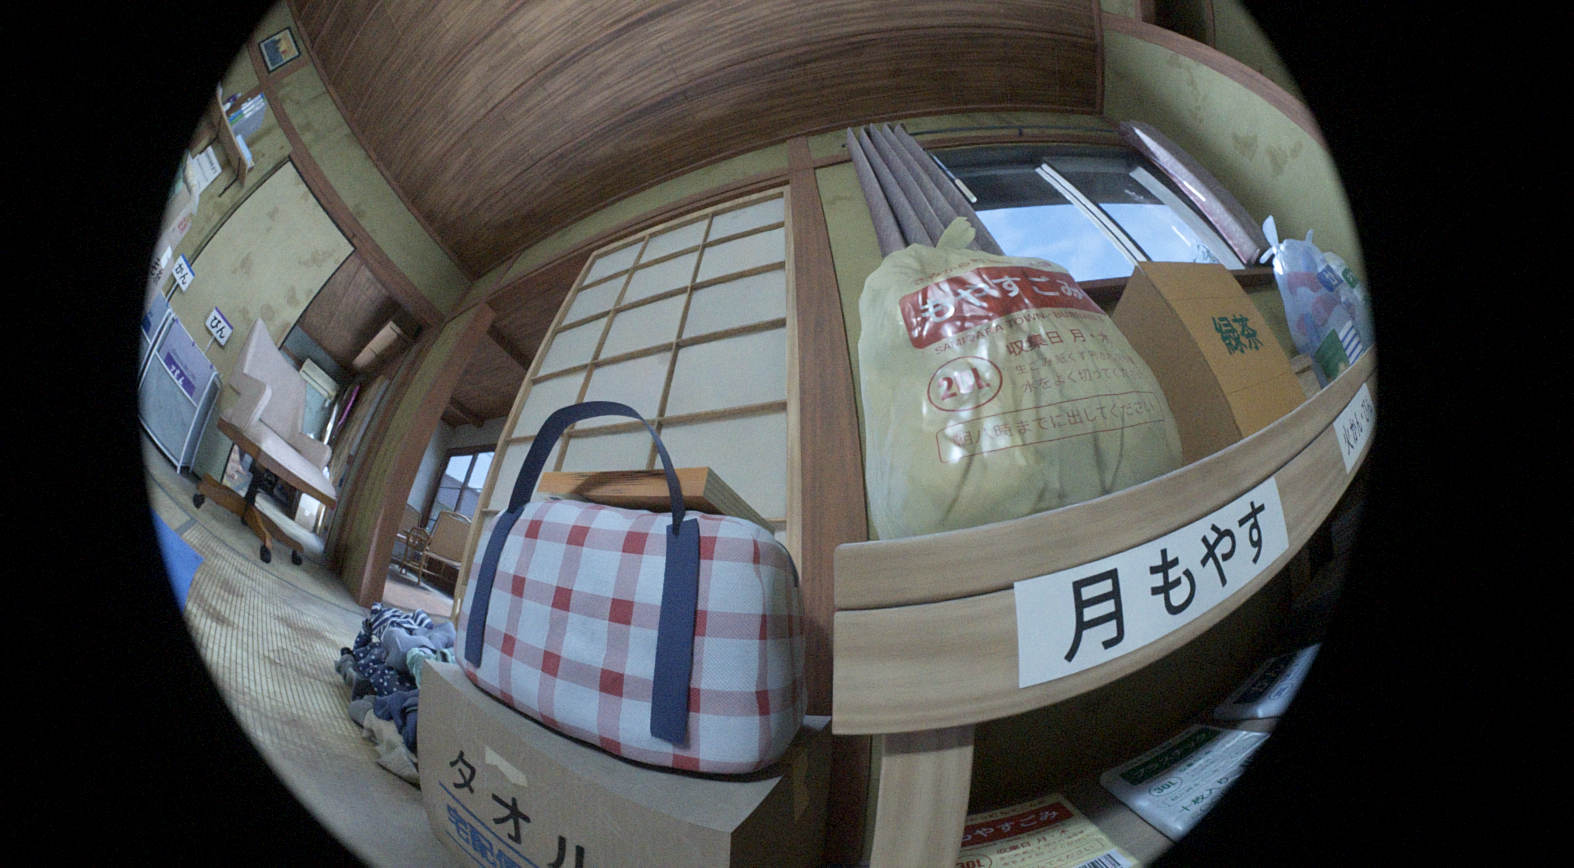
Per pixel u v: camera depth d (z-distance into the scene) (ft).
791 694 0.758
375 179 4.423
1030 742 0.774
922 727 0.296
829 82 4.410
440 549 8.106
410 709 0.726
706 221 4.493
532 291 5.760
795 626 0.956
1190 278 0.757
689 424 2.606
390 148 4.221
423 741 0.494
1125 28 1.606
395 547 9.559
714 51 4.053
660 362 3.110
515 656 0.723
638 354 3.243
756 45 3.970
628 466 2.565
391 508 3.539
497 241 6.824
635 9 3.352
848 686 0.362
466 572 2.387
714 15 3.547
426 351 6.116
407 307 5.889
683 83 4.487
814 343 2.424
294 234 2.677
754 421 2.439
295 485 2.036
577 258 5.224
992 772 0.755
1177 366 0.755
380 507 3.415
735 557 0.868
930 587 0.405
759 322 2.877
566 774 0.439
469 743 0.501
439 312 6.617
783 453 2.232
